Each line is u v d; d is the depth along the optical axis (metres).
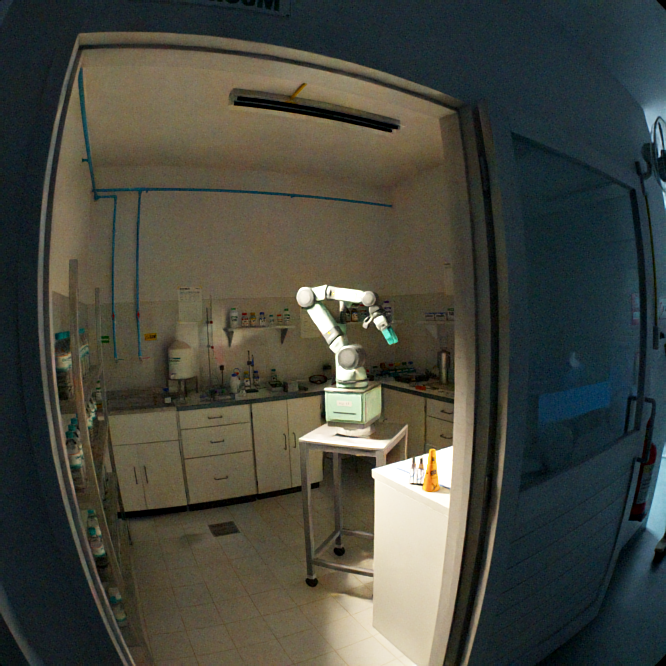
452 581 1.061
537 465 1.026
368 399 1.984
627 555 1.763
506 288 0.924
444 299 3.797
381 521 1.599
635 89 1.660
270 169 3.757
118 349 3.227
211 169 3.546
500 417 0.956
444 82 0.898
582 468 1.094
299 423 3.381
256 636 1.601
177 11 0.591
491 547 0.958
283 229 3.905
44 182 0.515
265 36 0.677
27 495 0.512
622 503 1.285
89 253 3.071
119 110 2.156
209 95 2.199
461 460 1.068
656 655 0.873
